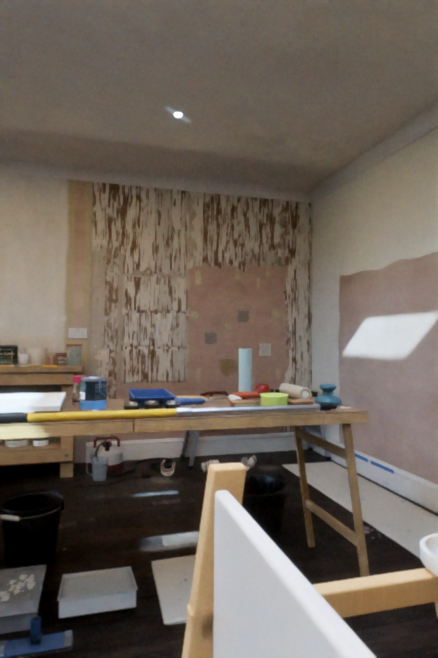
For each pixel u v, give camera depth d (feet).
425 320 9.319
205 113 9.196
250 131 9.974
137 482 10.559
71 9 6.318
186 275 13.085
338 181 12.617
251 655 1.136
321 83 8.083
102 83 8.147
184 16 6.435
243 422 5.326
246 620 1.175
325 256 13.376
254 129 9.877
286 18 6.456
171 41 6.979
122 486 10.264
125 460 12.446
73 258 12.265
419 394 9.454
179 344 12.982
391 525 8.212
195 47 7.117
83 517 8.471
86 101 8.772
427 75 7.810
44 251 12.072
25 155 11.404
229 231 13.465
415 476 9.490
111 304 12.504
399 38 6.861
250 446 13.418
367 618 5.473
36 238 12.027
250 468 11.790
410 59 7.370
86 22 6.576
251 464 11.588
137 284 12.704
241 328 13.494
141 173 12.532
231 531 1.311
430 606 5.732
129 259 12.662
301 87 8.217
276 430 13.713
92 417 4.927
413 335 9.660
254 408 5.438
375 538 7.688
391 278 10.403
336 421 5.650
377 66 7.567
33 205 12.027
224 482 1.520
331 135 10.132
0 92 8.478
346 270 12.254
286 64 7.535
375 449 10.880
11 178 11.898
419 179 9.558
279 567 1.002
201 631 1.488
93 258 12.405
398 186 10.215
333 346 12.848
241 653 1.209
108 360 12.444
